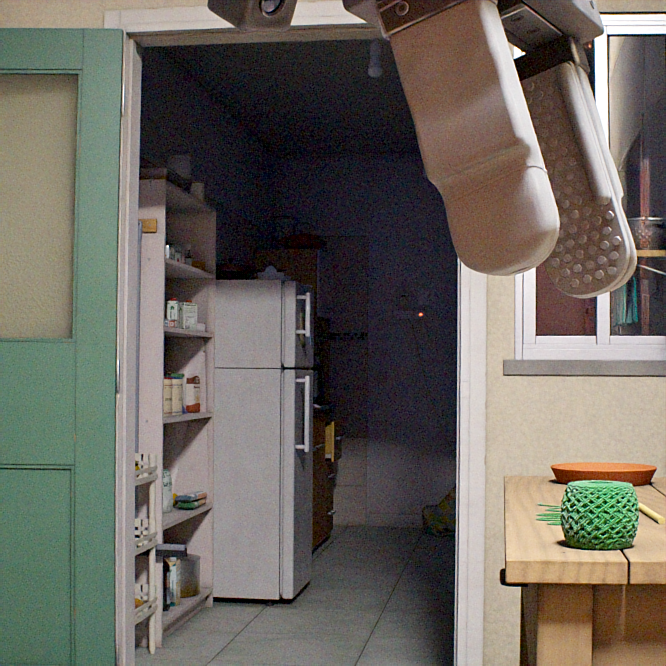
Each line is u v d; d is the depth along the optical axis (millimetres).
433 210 8460
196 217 5527
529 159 321
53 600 3371
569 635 1084
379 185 8517
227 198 7164
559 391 3283
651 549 1127
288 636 4872
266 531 5498
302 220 8584
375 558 6979
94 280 3393
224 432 5538
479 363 3304
